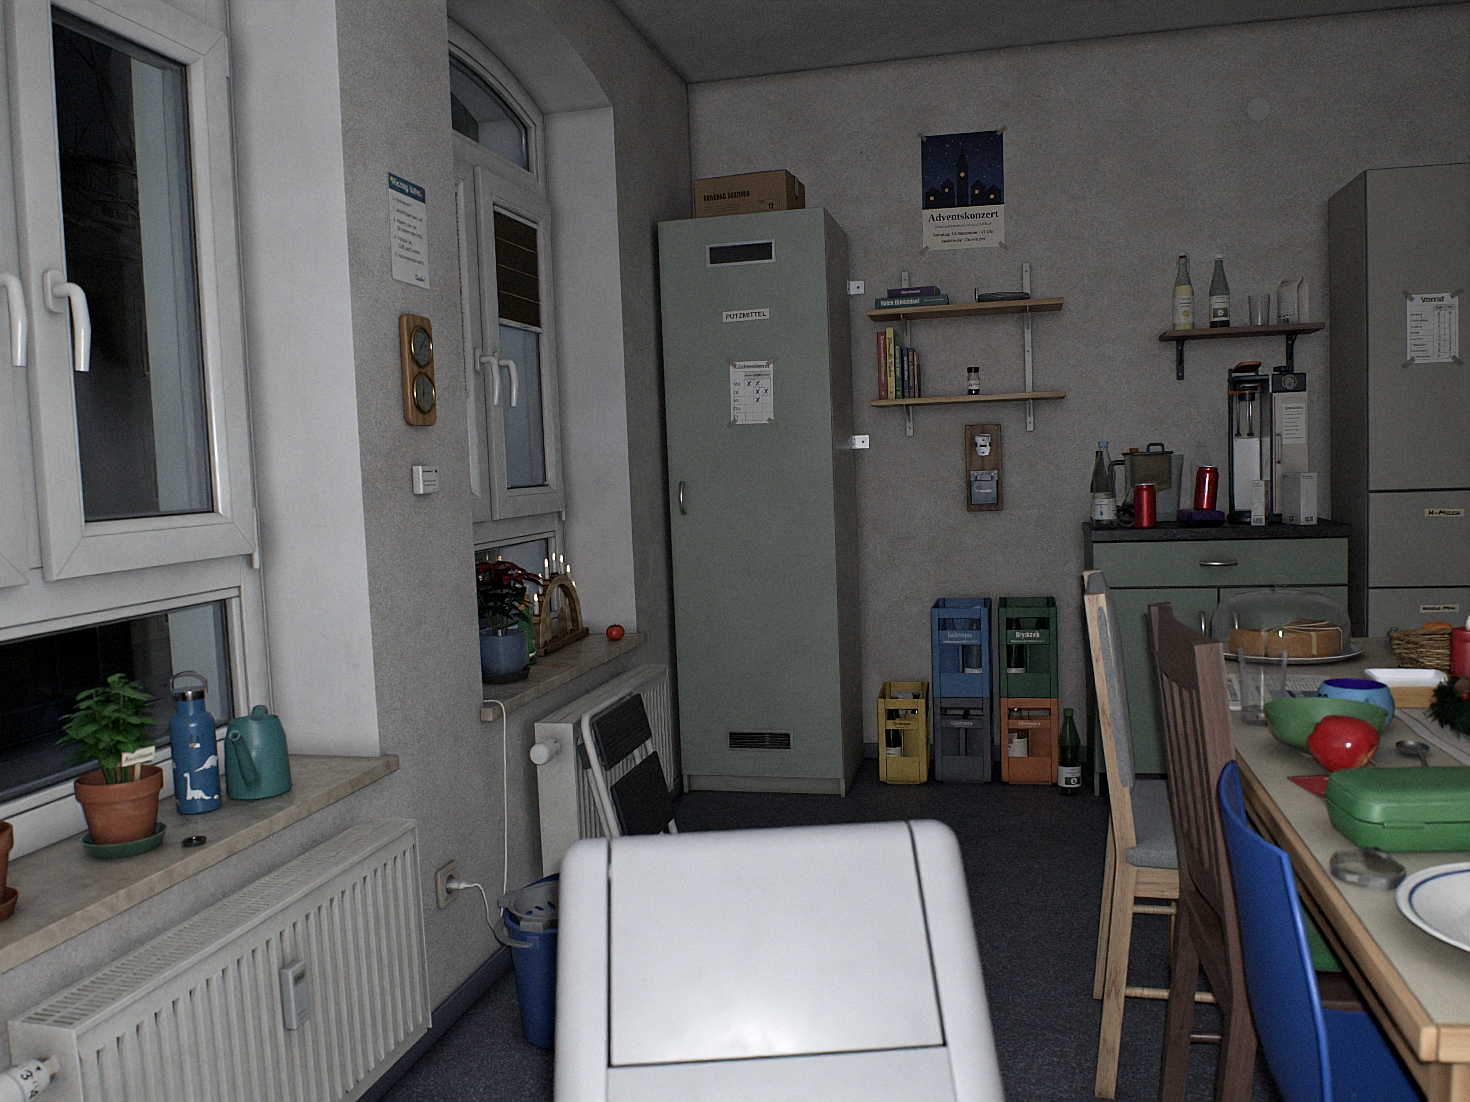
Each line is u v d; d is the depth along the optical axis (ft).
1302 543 11.863
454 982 8.064
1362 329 11.701
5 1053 4.425
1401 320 11.458
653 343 12.883
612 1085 2.846
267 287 7.100
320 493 7.134
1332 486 12.997
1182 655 5.074
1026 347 13.745
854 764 13.782
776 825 12.104
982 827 11.754
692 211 14.570
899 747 13.467
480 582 9.484
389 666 7.335
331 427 7.076
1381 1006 3.450
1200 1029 7.448
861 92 13.974
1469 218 11.228
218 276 6.801
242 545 6.984
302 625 7.245
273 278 7.085
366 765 6.980
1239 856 3.681
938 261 13.936
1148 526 12.326
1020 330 13.782
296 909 5.645
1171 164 13.220
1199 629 12.178
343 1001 6.012
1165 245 13.314
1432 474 11.513
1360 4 12.365
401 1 7.597
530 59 10.853
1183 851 5.981
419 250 7.792
